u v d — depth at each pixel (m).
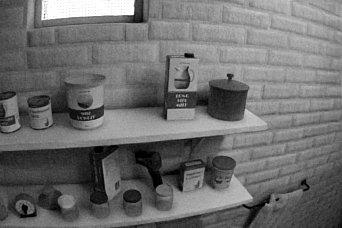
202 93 0.946
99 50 0.781
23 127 0.689
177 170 1.048
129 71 0.837
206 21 0.846
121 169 0.971
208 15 0.837
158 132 0.717
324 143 1.307
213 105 0.825
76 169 0.915
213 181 0.956
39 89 0.766
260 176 1.219
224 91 0.782
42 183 0.897
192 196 0.914
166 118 0.797
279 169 1.252
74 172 0.918
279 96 1.060
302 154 1.268
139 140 0.694
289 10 0.917
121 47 0.798
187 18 0.821
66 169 0.904
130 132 0.708
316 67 1.069
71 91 0.654
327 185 1.520
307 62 1.041
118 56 0.807
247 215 1.325
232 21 0.869
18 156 0.824
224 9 0.842
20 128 0.681
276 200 1.229
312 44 1.012
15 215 0.707
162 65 0.865
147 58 0.838
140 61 0.835
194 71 0.753
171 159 1.021
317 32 0.997
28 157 0.838
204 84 0.937
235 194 0.927
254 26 0.902
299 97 1.102
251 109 1.040
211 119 0.824
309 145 1.260
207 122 0.800
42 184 0.899
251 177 1.200
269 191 1.298
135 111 0.856
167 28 0.816
